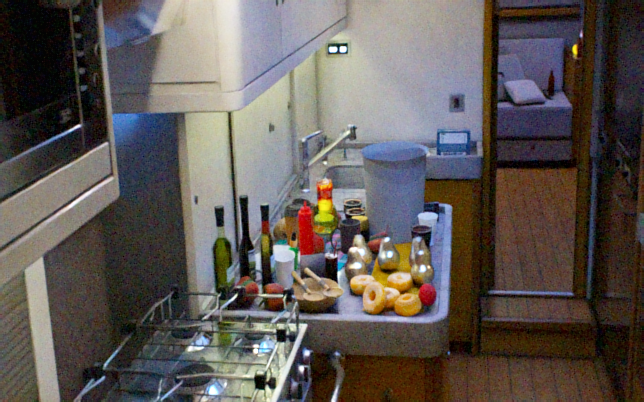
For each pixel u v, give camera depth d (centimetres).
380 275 282.2
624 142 358.4
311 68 438.9
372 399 249.9
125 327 222.5
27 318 157.2
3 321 149.0
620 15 370.8
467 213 422.2
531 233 553.5
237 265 291.3
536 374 420.0
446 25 433.7
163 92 234.4
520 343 438.1
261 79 255.3
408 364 244.9
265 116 335.5
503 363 432.5
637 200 332.1
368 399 250.2
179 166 242.0
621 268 364.2
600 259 419.2
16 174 118.0
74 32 135.1
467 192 419.6
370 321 242.3
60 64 130.8
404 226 308.6
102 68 146.0
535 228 562.4
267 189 339.9
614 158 383.8
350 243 300.2
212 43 227.9
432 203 330.3
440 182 421.0
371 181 308.3
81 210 138.0
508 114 695.4
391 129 452.6
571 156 698.3
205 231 264.5
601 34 420.4
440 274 280.2
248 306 263.7
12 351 152.1
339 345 246.0
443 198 422.7
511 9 749.3
